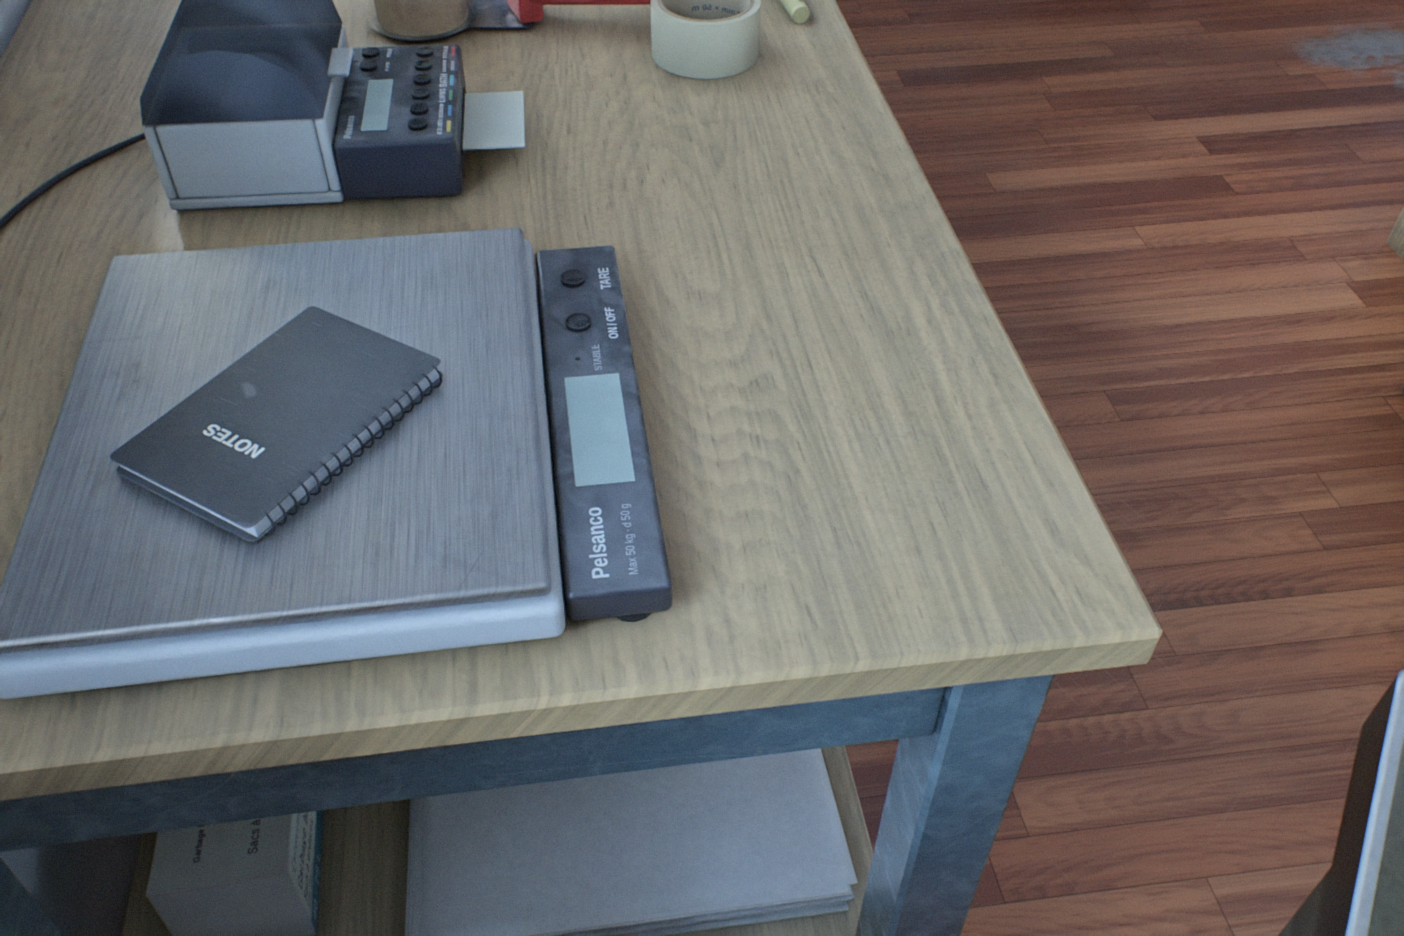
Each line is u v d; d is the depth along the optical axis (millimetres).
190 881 980
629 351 736
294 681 600
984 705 706
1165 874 1318
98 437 656
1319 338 1970
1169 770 1408
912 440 725
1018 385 761
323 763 671
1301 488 1731
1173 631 1549
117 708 589
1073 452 1780
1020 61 2642
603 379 716
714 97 1019
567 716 602
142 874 1101
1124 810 1371
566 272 787
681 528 674
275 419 650
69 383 690
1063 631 625
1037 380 1894
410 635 588
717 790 1131
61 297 819
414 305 740
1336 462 1768
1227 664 1514
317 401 660
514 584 586
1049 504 688
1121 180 2304
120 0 1139
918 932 917
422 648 597
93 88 1021
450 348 712
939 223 888
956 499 690
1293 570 1623
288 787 682
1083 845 1340
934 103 2511
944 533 672
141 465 625
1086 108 2498
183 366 699
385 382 672
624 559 618
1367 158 2360
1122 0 2856
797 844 1093
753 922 1065
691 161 947
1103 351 1945
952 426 734
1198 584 1604
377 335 701
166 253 777
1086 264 2112
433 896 1057
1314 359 1932
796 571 652
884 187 922
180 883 979
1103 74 2601
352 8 1133
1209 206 2242
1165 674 1502
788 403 748
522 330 724
